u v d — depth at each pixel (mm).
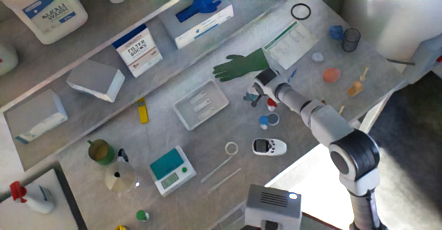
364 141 1061
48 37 1022
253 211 1132
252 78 1770
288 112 1667
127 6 1076
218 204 1530
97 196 1619
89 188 1641
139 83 1333
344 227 2200
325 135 1115
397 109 2475
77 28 1066
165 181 1555
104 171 1667
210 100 1746
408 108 2467
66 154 1732
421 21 1714
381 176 2299
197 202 1546
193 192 1567
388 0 1685
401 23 1756
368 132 2433
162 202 1567
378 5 1751
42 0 932
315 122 1139
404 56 1977
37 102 1280
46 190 1669
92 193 1628
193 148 1655
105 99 1313
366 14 1861
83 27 1064
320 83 1708
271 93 1318
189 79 1818
